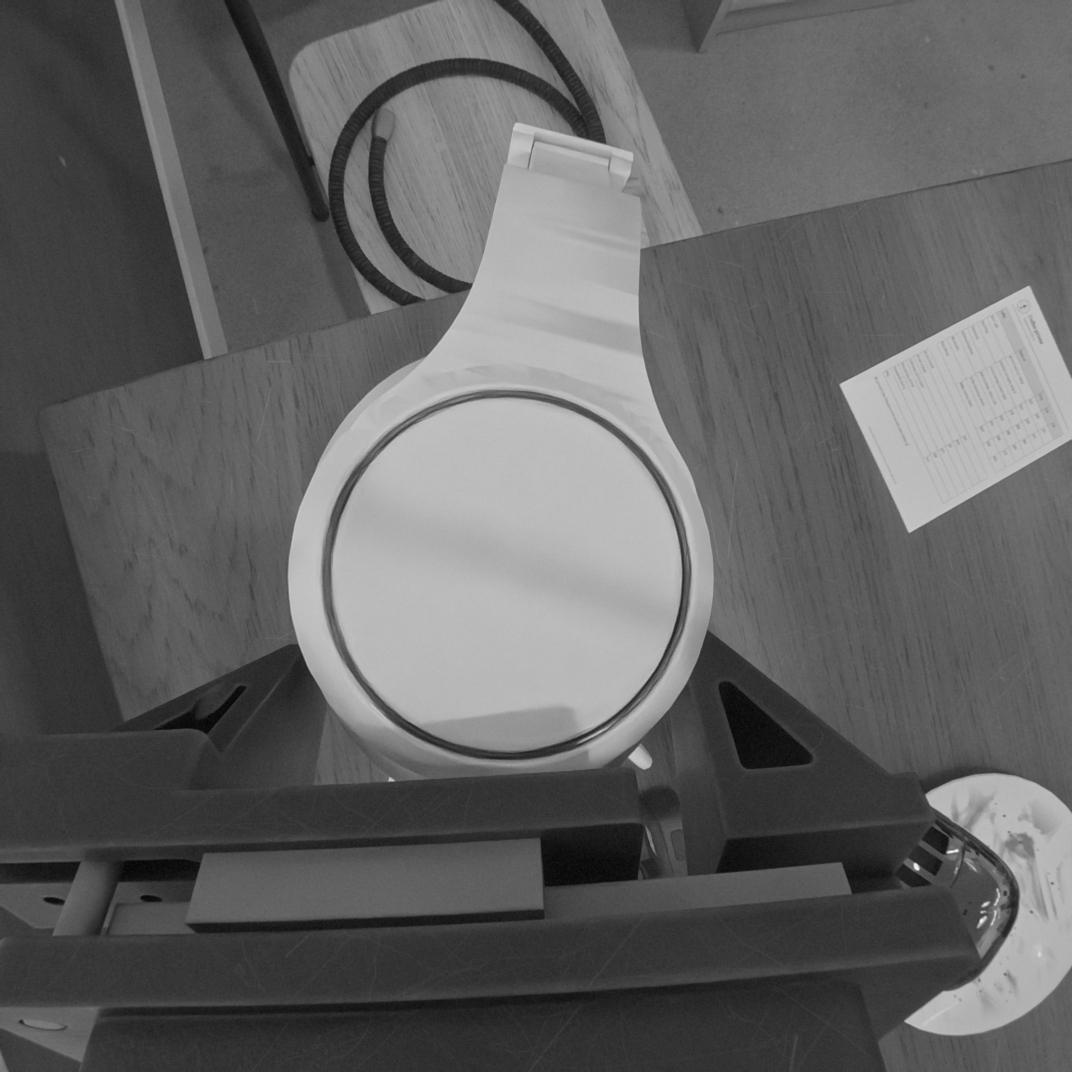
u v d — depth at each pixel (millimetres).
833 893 78
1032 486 424
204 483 384
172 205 988
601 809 79
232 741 99
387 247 667
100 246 730
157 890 87
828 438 412
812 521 412
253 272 1096
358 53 660
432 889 76
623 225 126
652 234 688
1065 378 423
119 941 71
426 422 104
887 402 414
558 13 675
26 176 602
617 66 681
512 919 76
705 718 117
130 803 83
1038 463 424
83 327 647
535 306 114
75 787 84
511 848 79
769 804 104
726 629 409
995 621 424
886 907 69
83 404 377
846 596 415
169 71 1076
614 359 114
